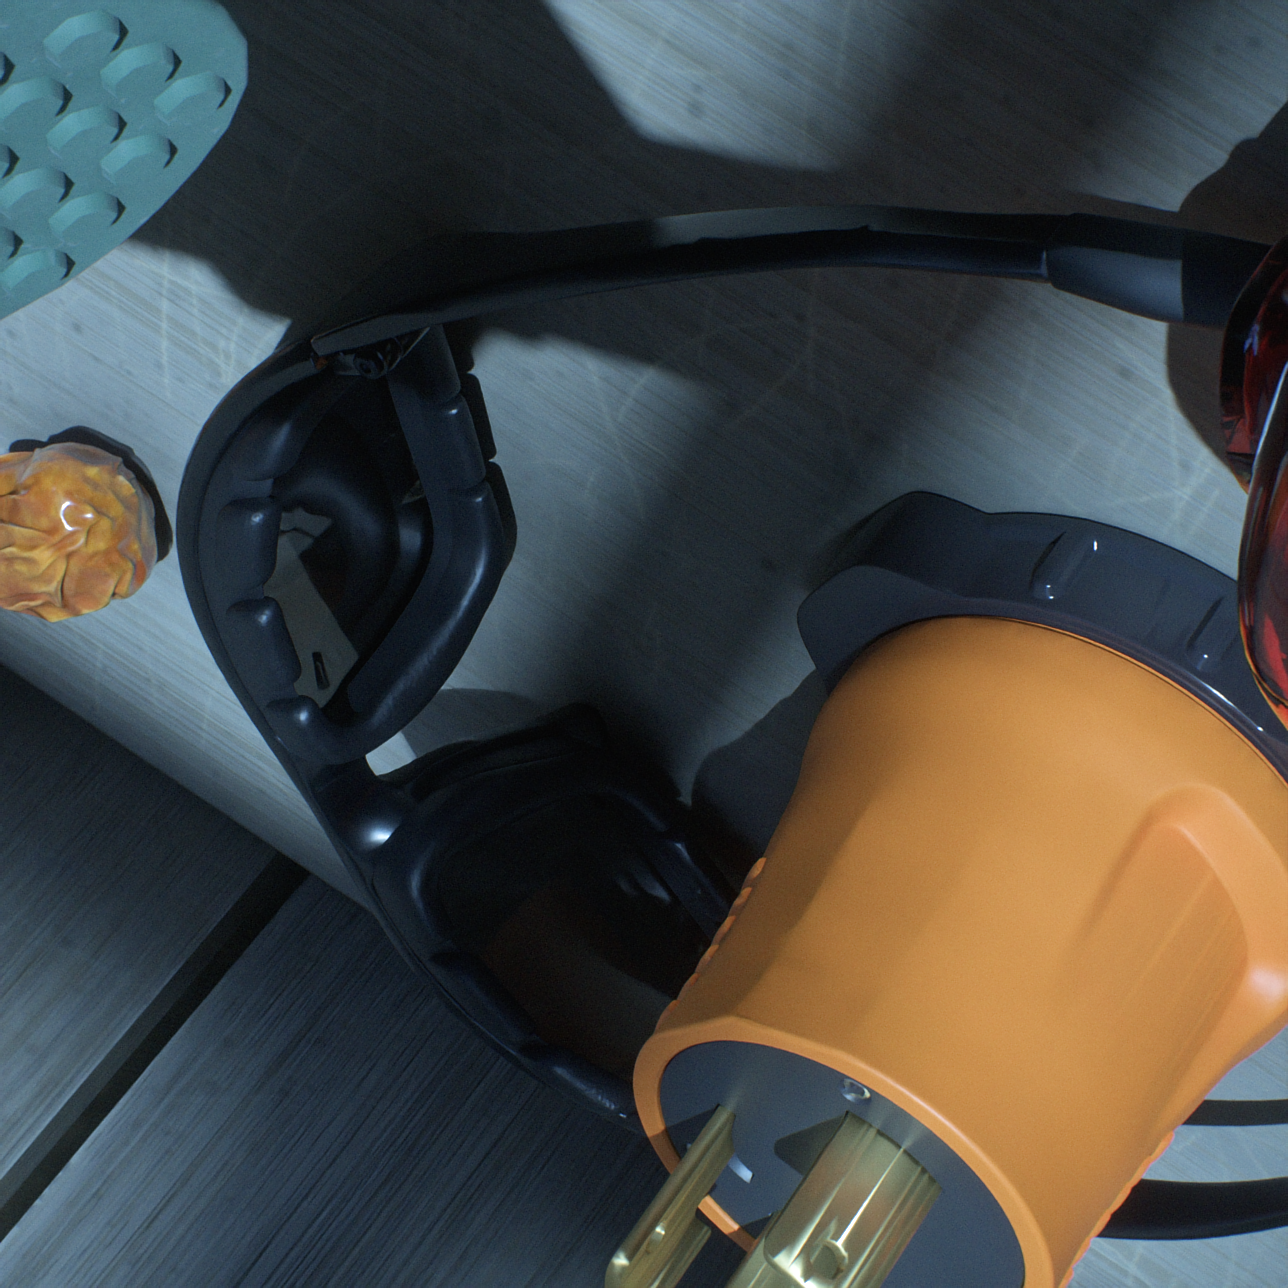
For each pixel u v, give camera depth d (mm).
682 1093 372
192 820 553
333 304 394
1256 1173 453
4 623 537
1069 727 368
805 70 359
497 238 372
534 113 387
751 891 379
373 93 400
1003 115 348
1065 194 351
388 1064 538
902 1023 351
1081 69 338
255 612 409
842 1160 352
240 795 533
